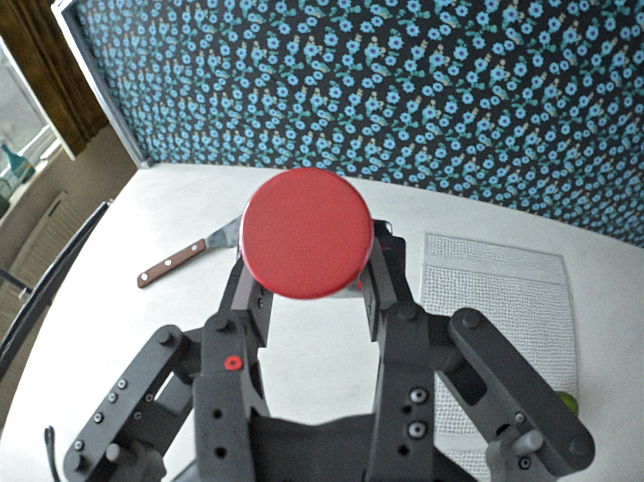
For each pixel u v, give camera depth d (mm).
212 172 643
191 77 440
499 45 255
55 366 355
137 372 57
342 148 520
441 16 255
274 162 603
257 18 321
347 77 387
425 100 380
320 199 73
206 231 530
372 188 556
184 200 595
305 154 559
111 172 1305
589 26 160
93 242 556
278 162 600
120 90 485
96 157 1160
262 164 618
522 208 483
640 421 185
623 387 235
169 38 361
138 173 703
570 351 306
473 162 445
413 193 540
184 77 441
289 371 365
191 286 459
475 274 419
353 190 73
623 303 324
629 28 125
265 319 95
